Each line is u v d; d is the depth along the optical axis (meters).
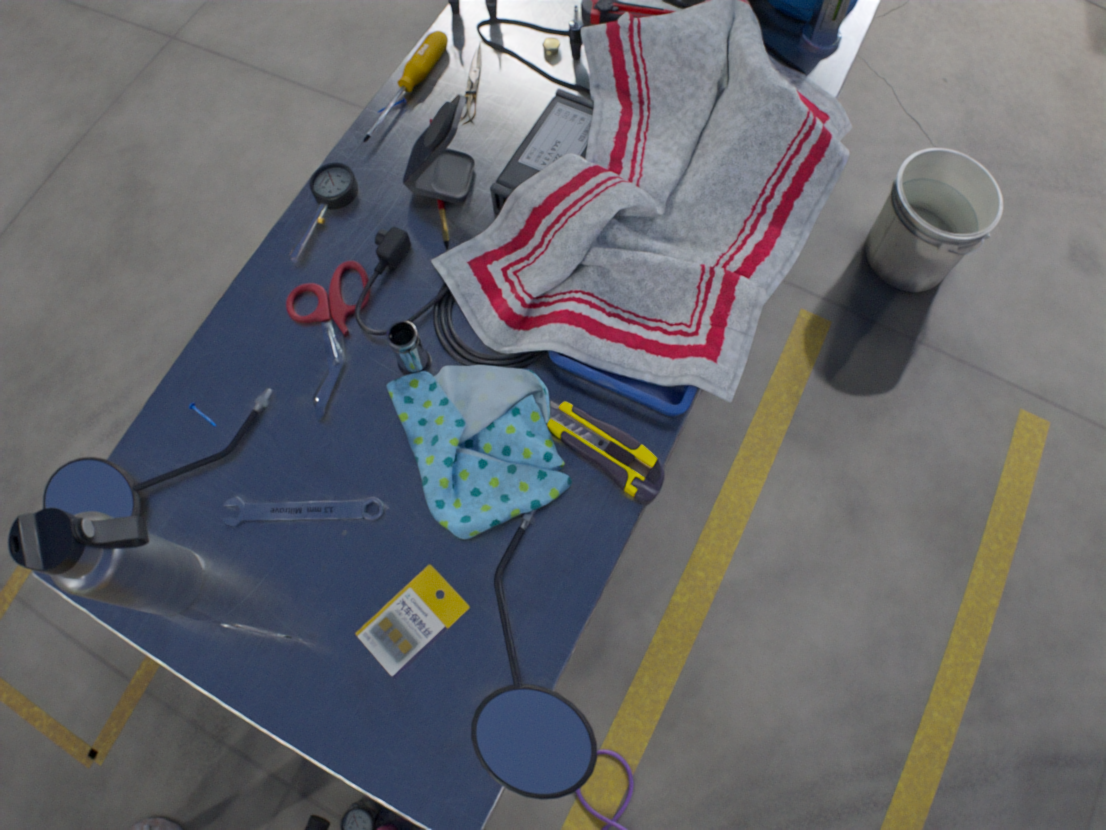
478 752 0.695
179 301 1.865
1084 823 1.416
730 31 0.928
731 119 0.876
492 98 0.992
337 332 0.865
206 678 0.734
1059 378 1.773
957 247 1.628
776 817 1.442
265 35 2.191
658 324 0.861
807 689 1.530
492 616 0.757
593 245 0.846
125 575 0.630
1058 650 1.545
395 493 0.802
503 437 0.803
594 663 1.554
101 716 1.511
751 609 1.590
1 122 2.100
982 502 1.666
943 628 1.569
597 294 0.851
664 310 0.863
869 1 1.060
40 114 2.105
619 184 0.843
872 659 1.549
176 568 0.713
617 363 0.842
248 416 0.823
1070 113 2.075
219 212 1.959
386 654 0.743
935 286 1.864
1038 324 1.826
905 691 1.524
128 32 2.217
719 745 1.494
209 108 2.091
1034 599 1.586
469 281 0.877
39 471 1.706
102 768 1.472
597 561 0.776
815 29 0.998
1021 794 1.443
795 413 1.746
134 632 0.750
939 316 1.834
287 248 0.912
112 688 1.532
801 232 0.892
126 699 1.524
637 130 0.926
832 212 1.943
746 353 0.829
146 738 1.496
